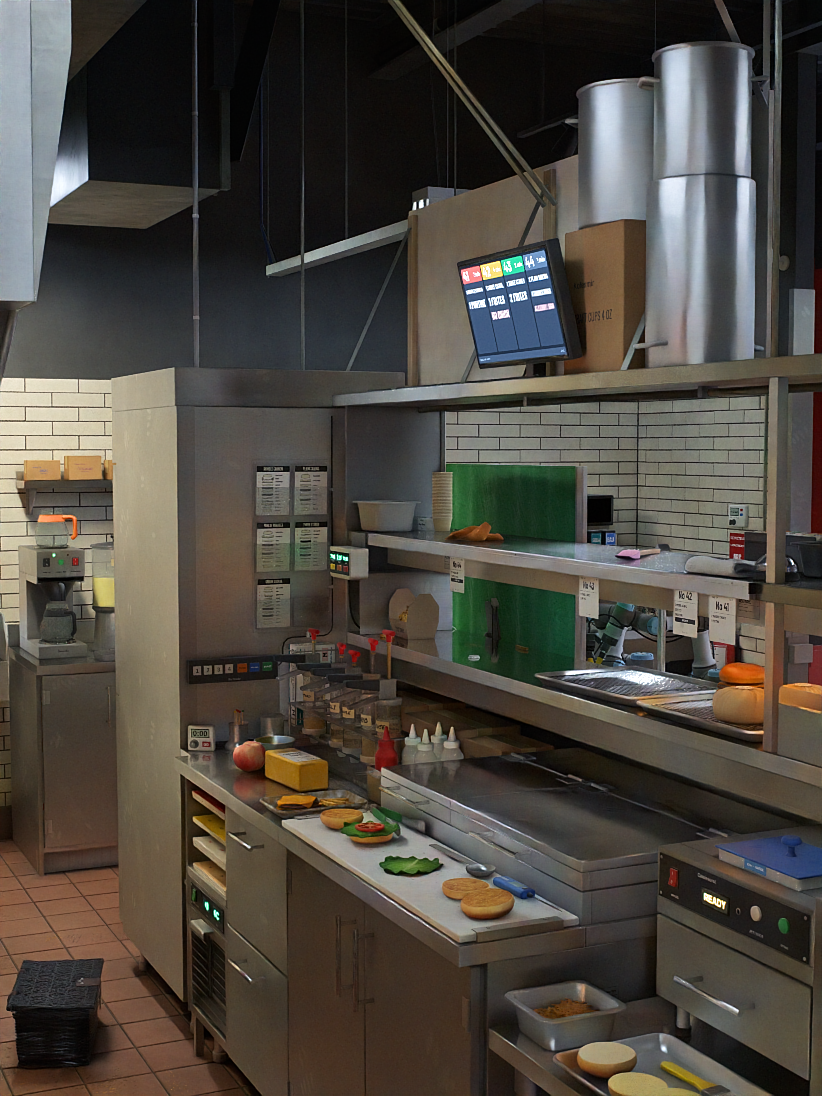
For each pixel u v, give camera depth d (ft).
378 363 24.724
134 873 16.459
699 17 24.115
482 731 13.318
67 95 15.745
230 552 14.747
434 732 13.455
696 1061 8.236
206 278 23.415
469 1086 8.925
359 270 24.479
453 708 14.371
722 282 9.857
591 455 26.545
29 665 20.916
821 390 9.214
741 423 24.211
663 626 16.359
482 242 14.241
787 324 23.074
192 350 23.395
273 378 14.884
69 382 22.630
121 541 16.540
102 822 20.958
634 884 9.366
